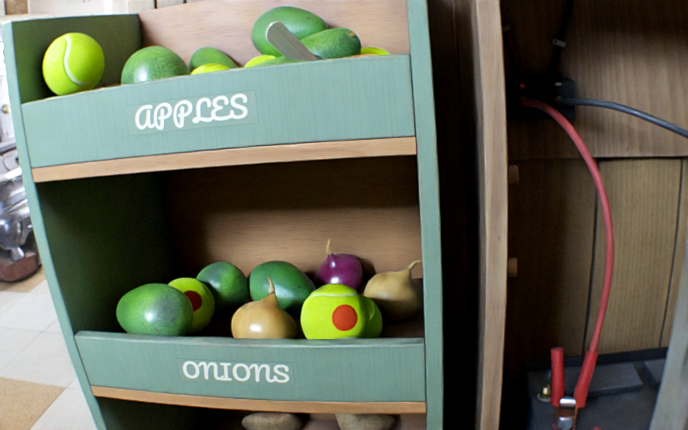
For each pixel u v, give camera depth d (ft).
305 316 1.777
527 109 2.203
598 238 2.483
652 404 1.918
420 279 2.577
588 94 2.226
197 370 1.791
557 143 2.312
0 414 3.195
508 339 2.705
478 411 1.870
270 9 2.292
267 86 1.467
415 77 1.413
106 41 2.099
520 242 2.540
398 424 2.832
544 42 2.185
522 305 2.638
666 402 0.309
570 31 2.153
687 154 2.235
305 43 1.937
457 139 2.431
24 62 1.581
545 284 2.590
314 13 2.277
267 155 1.528
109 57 2.130
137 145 1.566
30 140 1.608
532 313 2.645
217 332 2.254
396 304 2.149
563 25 2.129
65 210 1.837
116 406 2.062
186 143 1.546
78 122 1.567
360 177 2.480
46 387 3.547
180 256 2.720
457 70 2.277
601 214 2.445
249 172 2.537
